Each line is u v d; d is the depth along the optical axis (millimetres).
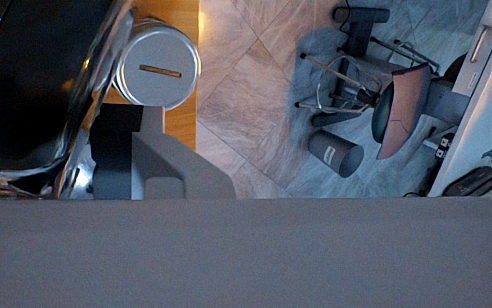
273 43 1440
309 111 1796
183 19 382
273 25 1397
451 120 1365
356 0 1634
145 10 353
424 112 1455
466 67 1110
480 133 1271
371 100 1418
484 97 1112
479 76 1083
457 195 1264
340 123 2029
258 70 1456
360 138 2259
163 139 62
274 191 1927
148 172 60
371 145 2401
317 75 1706
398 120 1266
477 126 1209
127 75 238
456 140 1177
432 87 1405
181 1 371
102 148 63
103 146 63
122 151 65
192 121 453
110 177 67
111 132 62
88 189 383
